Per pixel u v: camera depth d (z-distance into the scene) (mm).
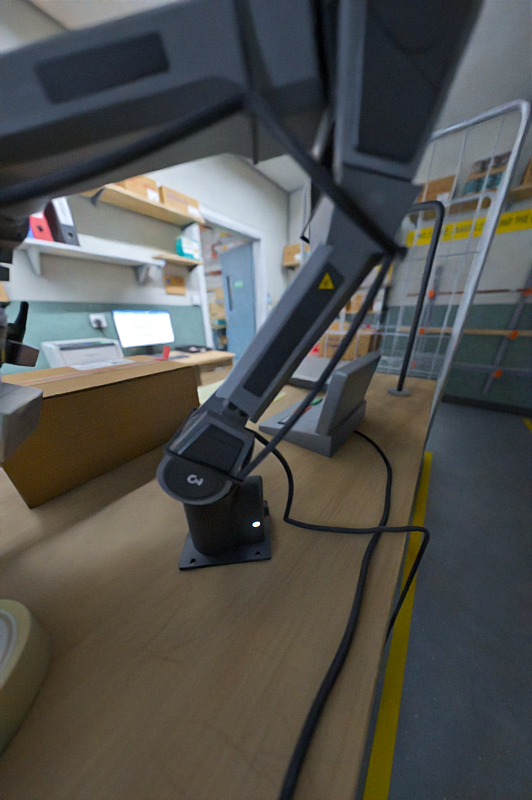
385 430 501
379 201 123
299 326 156
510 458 1787
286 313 152
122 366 450
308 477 359
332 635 183
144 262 1780
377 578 222
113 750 135
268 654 173
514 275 2205
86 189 145
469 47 1454
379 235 117
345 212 104
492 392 2601
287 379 178
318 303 151
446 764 578
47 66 99
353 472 370
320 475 363
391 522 281
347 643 174
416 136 107
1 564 236
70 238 1398
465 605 891
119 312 1772
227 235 4032
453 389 2814
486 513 1299
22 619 164
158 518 288
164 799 121
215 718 146
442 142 2193
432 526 1221
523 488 1482
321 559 239
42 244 1312
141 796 122
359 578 217
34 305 1508
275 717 146
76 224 1577
